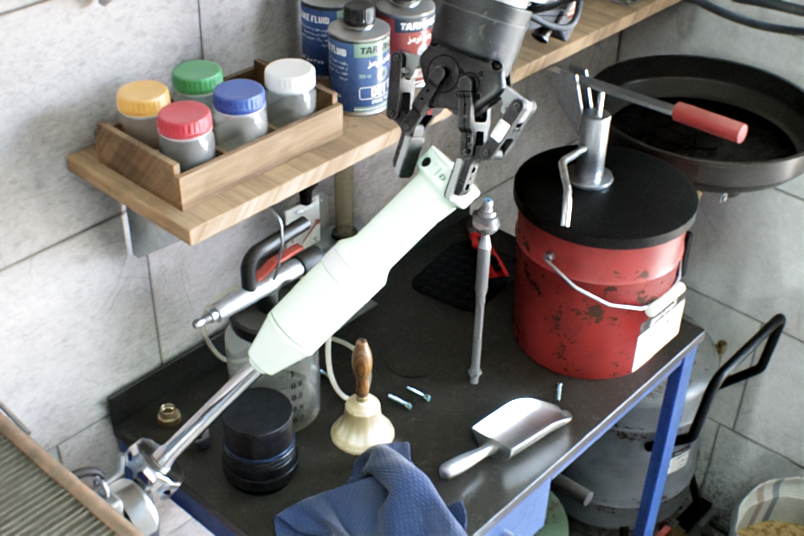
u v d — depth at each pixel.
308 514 1.303
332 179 1.602
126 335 1.414
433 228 1.828
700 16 1.928
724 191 1.622
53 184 1.228
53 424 1.379
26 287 1.259
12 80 1.132
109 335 1.391
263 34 1.378
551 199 1.457
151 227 1.293
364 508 1.327
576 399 1.514
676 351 1.604
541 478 1.396
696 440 2.064
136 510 0.912
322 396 1.507
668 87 1.899
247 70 1.311
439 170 0.954
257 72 1.314
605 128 1.443
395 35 1.324
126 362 1.434
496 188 1.955
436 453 1.423
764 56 1.876
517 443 1.436
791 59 1.844
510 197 2.005
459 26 0.887
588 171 1.476
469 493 1.367
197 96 1.267
